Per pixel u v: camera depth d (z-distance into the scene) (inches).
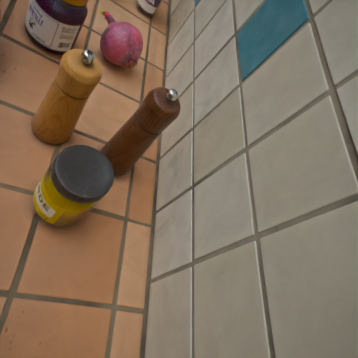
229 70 17.05
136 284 16.53
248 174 12.99
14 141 16.35
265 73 14.22
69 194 12.83
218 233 13.30
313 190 10.08
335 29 11.63
